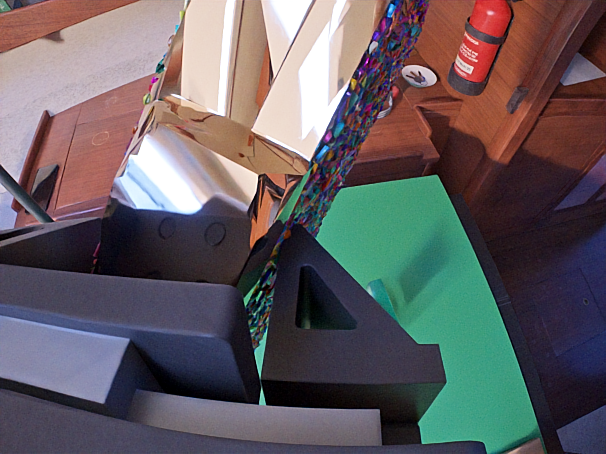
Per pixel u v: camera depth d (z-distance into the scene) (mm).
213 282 63
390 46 85
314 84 65
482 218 1336
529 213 1416
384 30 65
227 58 68
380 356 59
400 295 520
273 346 60
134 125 867
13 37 596
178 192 61
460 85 754
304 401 60
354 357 59
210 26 67
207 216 61
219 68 68
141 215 63
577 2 445
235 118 70
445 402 438
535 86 601
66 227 78
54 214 720
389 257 553
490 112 788
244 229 60
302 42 64
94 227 90
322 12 62
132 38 886
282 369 57
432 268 543
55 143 842
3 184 359
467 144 922
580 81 857
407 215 594
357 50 62
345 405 61
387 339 61
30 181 773
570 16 465
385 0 59
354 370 57
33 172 789
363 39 62
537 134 904
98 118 888
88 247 88
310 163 66
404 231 578
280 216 62
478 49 662
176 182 61
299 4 63
